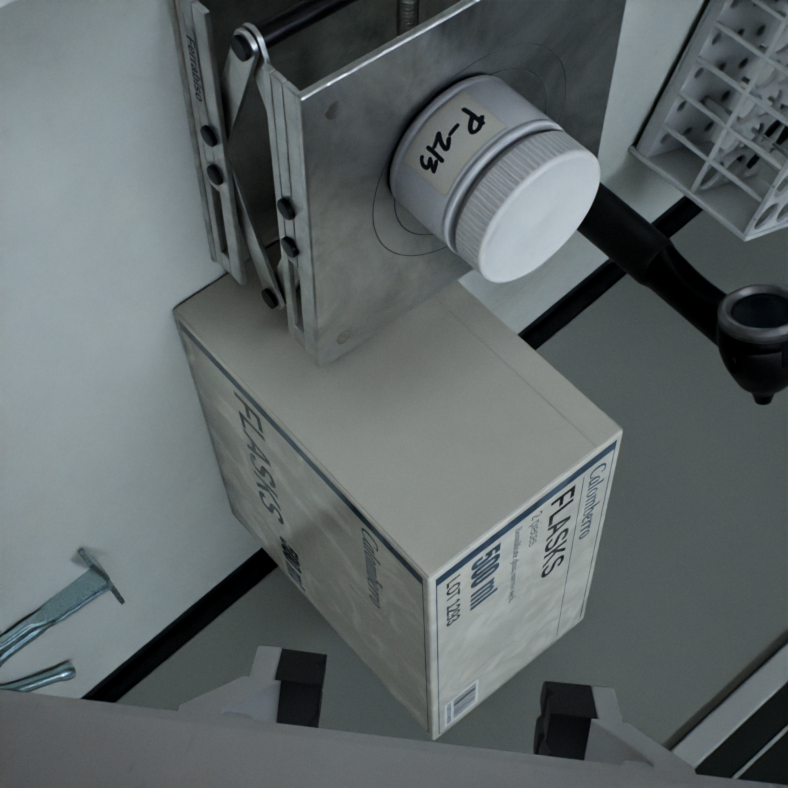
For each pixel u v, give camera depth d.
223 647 0.904
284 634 0.901
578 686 0.291
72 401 0.673
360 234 0.577
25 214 0.565
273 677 0.279
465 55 0.540
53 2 0.502
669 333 0.952
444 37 0.523
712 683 0.844
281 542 0.792
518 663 0.786
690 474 0.905
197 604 0.920
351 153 0.534
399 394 0.643
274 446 0.671
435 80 0.538
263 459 0.706
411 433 0.632
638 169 0.912
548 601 0.739
